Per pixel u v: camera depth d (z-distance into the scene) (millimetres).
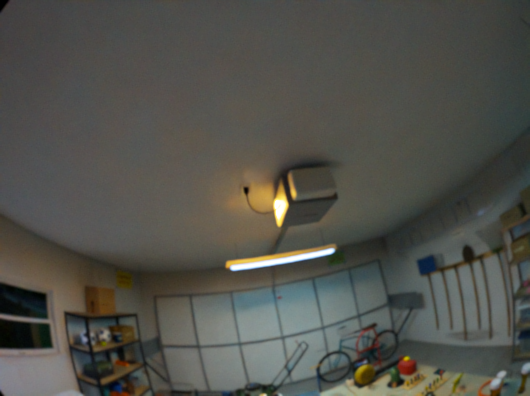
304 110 713
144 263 2676
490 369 727
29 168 494
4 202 539
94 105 448
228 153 869
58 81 297
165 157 795
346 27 409
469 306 1792
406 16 339
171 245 1976
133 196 1004
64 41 207
